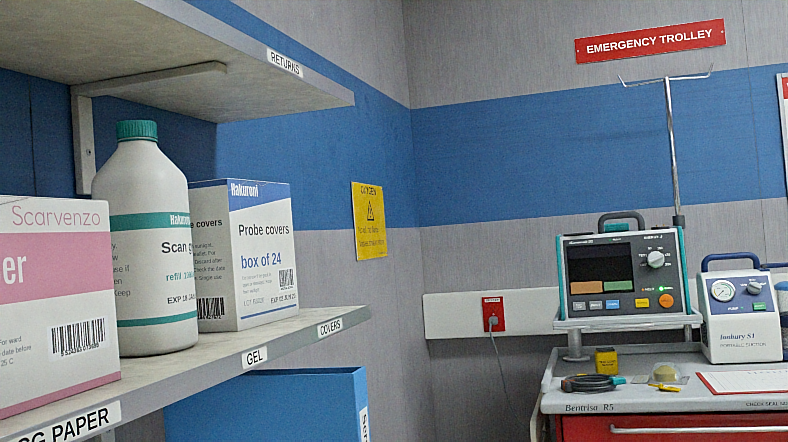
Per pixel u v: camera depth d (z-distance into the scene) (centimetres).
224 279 85.6
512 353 231.0
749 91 211.3
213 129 112.9
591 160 224.3
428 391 233.3
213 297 86.1
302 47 152.0
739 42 212.1
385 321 193.7
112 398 49.5
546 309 223.1
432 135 238.7
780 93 208.0
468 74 235.3
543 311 223.4
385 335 192.6
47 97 78.0
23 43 64.3
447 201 237.2
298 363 136.7
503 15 232.1
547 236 228.0
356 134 182.8
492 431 232.7
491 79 233.2
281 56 82.6
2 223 46.4
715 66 214.0
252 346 71.2
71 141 81.2
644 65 219.8
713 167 214.2
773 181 209.5
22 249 48.0
